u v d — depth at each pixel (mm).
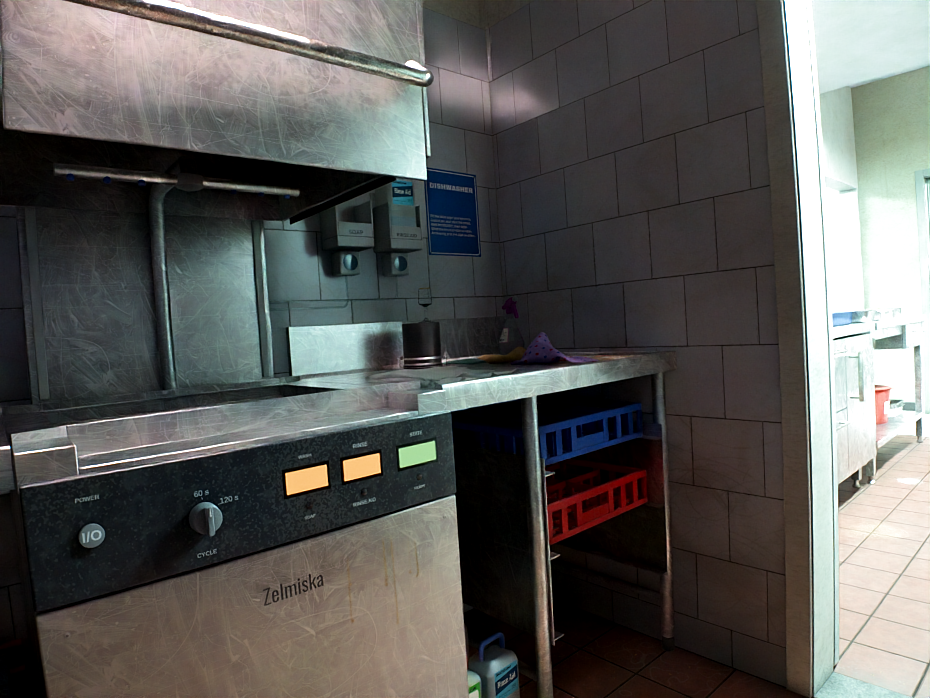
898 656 1584
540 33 1982
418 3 1079
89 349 1303
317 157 942
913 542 2341
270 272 1631
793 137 1398
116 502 740
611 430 1807
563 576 2085
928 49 3735
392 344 1866
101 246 1321
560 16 1912
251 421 971
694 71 1582
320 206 1423
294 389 1477
